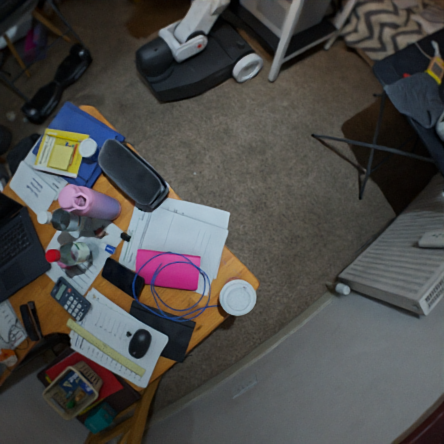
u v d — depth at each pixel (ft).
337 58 4.714
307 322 4.108
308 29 3.959
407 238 3.224
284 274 4.502
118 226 2.438
